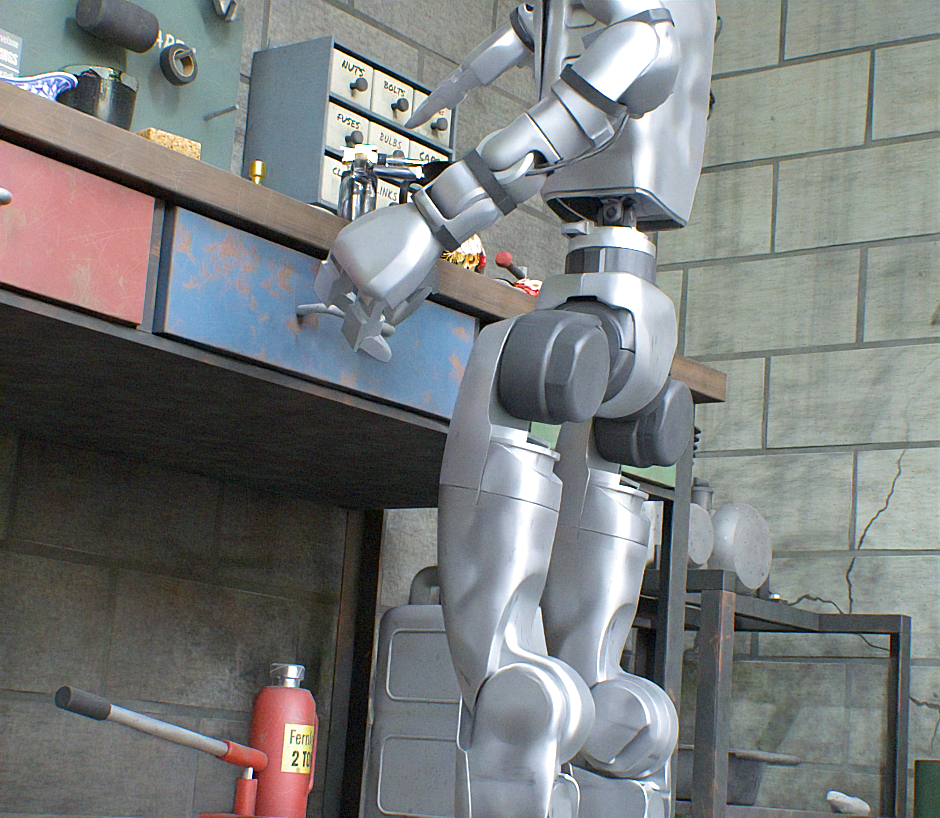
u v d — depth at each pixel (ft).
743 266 12.041
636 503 6.586
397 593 10.238
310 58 9.344
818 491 11.447
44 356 6.482
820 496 11.433
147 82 8.957
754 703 11.435
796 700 11.282
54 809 8.386
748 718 11.439
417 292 6.026
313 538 9.756
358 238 5.856
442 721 8.433
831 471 11.422
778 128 12.075
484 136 11.053
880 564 11.133
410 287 5.819
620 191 6.201
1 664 8.208
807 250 11.802
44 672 8.383
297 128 9.309
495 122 11.143
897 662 10.734
